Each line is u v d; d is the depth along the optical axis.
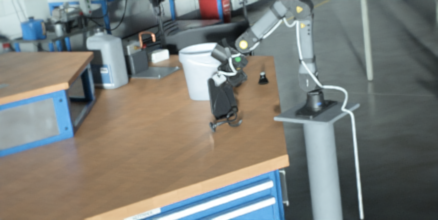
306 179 4.687
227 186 2.566
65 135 3.101
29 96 2.983
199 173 2.543
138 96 3.579
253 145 2.732
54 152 2.957
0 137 2.989
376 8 9.544
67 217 2.341
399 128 5.325
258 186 2.592
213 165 2.596
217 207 2.562
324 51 7.762
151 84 3.761
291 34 8.753
